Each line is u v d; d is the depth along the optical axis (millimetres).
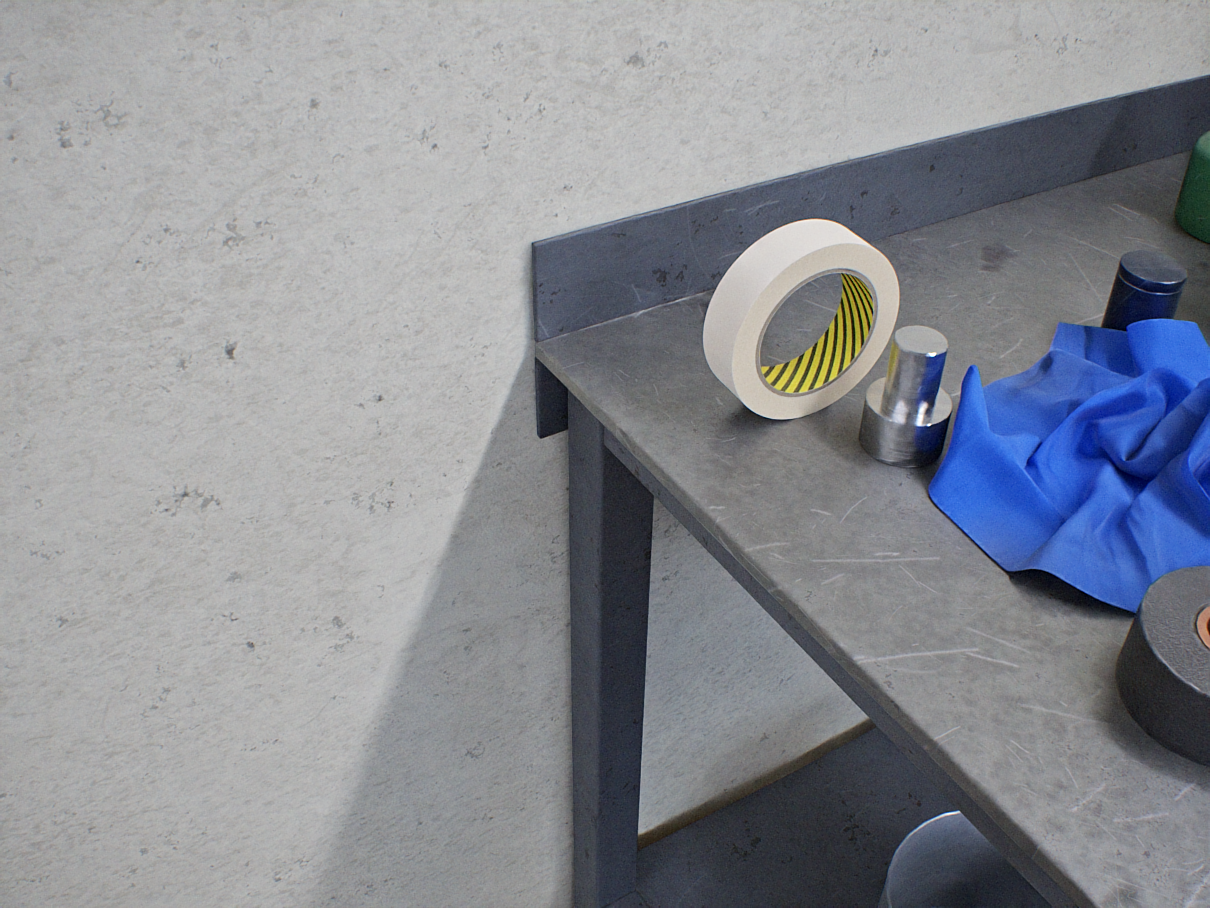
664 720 1102
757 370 664
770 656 1137
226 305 640
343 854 964
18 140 532
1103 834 484
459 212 685
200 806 845
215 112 577
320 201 635
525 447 817
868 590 594
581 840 1088
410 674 885
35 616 682
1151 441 640
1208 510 612
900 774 1250
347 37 591
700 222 775
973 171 888
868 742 1282
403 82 621
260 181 610
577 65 671
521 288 740
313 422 713
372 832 968
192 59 556
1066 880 471
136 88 549
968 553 616
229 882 909
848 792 1231
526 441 815
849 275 683
